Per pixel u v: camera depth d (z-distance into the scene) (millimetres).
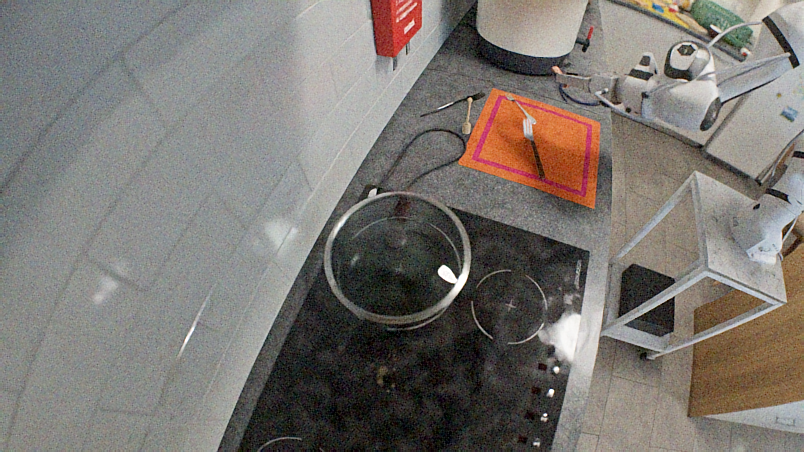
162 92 238
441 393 536
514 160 780
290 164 507
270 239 515
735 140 1792
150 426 314
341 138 637
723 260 700
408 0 574
